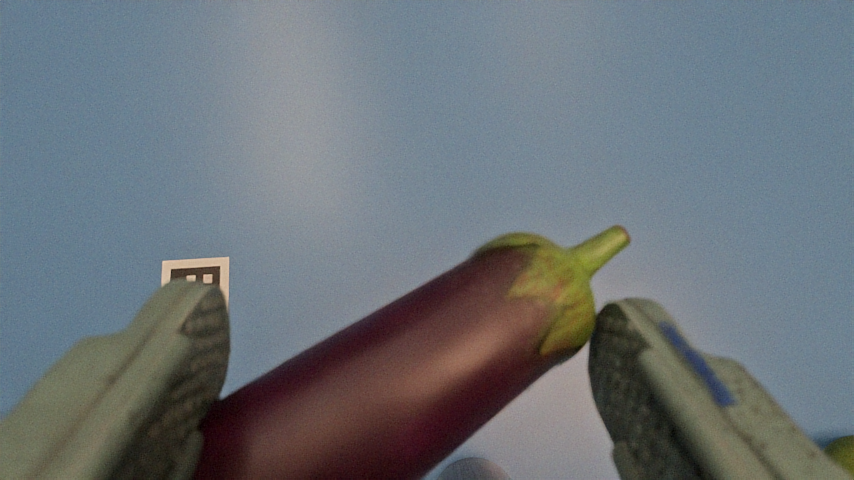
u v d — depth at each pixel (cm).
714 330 41.5
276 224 43.5
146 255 43.0
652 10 47.5
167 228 43.5
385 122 45.4
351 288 42.4
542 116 45.4
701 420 7.8
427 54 46.7
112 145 45.1
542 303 10.7
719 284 42.3
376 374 10.0
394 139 45.0
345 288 42.4
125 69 46.6
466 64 46.5
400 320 10.7
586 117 45.4
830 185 44.0
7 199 44.1
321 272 42.7
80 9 47.8
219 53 46.8
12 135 45.3
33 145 45.1
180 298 10.0
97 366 7.9
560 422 40.2
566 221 43.5
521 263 11.0
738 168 44.3
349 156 44.7
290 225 43.5
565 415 40.3
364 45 46.9
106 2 48.0
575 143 44.9
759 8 47.5
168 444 8.9
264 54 46.8
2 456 6.2
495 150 44.8
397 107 45.7
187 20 47.5
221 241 43.3
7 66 46.7
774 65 46.3
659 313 10.6
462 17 47.5
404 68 46.4
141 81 46.3
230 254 43.0
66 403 7.1
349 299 42.2
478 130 45.2
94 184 44.3
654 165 44.4
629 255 42.8
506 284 10.8
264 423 9.8
